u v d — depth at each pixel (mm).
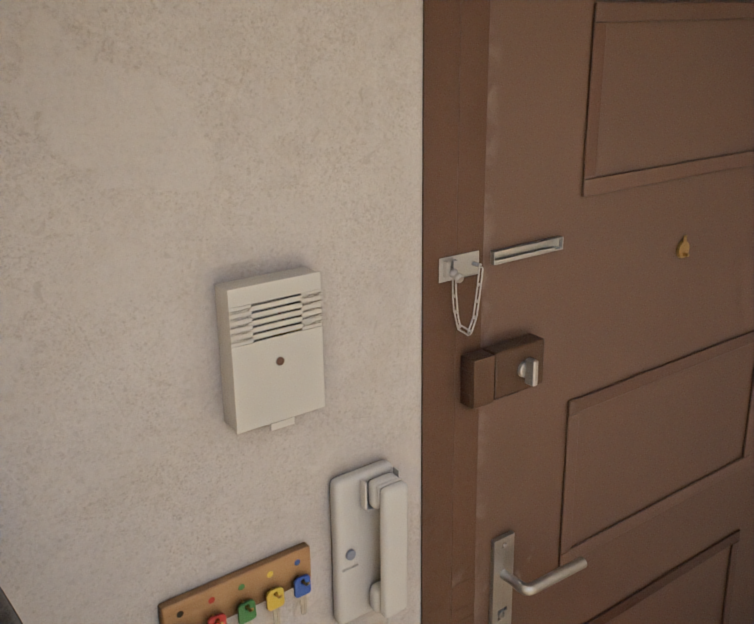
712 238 1429
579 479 1366
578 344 1277
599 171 1207
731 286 1505
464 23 984
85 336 804
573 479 1347
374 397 1048
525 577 1341
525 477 1278
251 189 872
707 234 1417
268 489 982
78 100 748
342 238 958
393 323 1037
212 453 923
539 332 1215
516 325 1180
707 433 1582
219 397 910
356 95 922
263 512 986
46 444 807
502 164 1086
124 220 799
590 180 1193
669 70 1247
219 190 851
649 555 1561
